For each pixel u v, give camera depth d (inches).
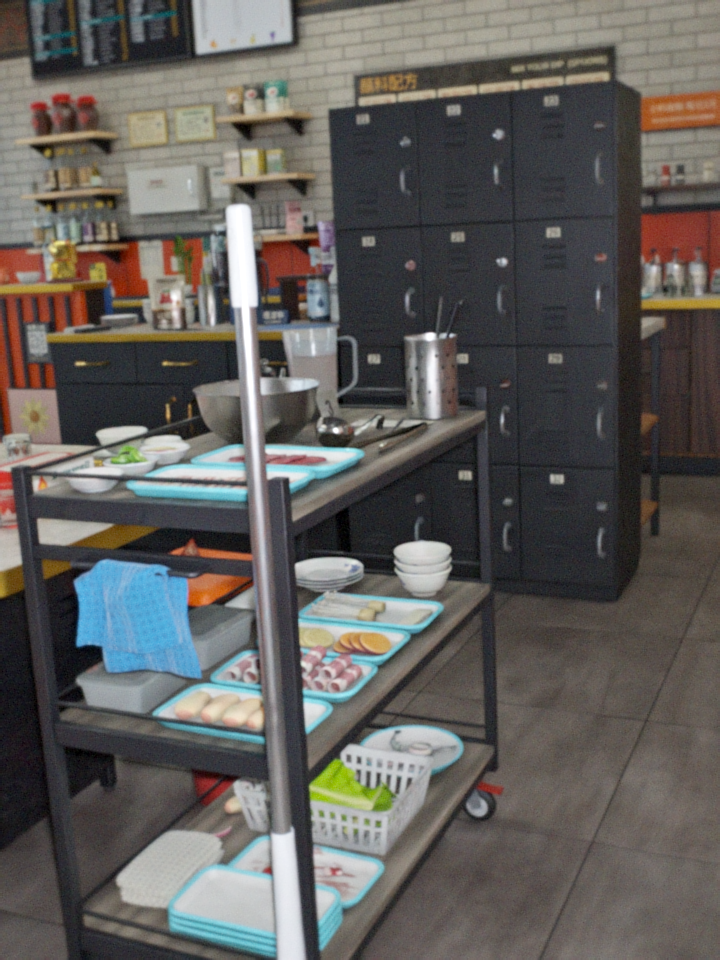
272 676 52.49
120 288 284.12
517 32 230.56
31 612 64.21
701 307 202.64
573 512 141.05
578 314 135.50
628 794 94.53
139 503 59.53
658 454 169.56
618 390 136.40
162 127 268.80
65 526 73.85
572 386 137.68
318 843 77.43
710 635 129.91
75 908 68.13
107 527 73.08
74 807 97.15
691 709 110.42
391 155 140.89
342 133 142.94
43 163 285.71
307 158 255.72
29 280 184.95
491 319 140.10
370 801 77.14
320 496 59.65
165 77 266.27
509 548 145.15
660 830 88.60
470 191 137.73
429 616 80.66
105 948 67.78
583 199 132.35
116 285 284.43
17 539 71.09
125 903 71.37
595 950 74.22
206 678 71.66
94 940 68.02
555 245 134.68
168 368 160.90
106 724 65.41
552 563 143.65
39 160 286.02
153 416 163.75
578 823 90.34
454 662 125.85
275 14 248.88
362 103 246.38
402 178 139.09
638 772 98.25
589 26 224.52
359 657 71.88
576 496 140.45
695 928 75.95
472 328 141.37
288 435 74.91
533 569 144.89
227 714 63.63
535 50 229.91
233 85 259.36
